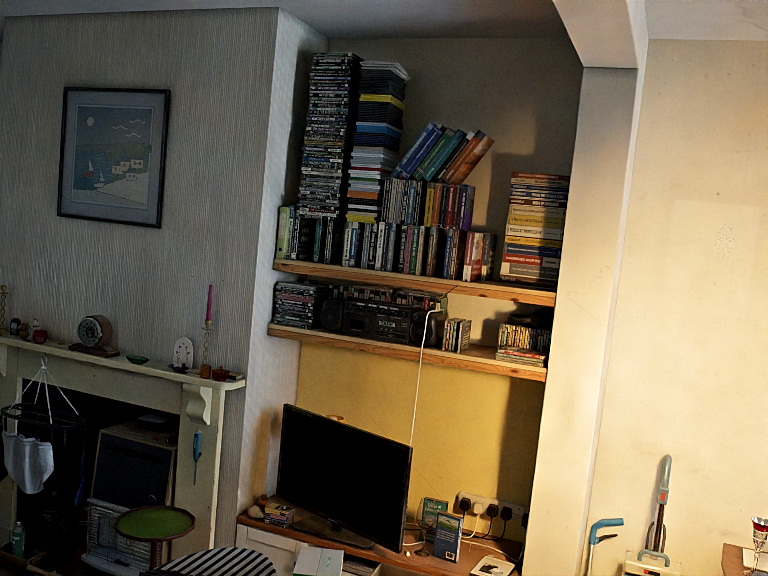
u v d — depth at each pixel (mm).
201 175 3117
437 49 3189
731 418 2818
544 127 3034
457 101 3167
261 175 3007
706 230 2822
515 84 3070
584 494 2699
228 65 3043
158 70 3177
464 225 2871
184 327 3186
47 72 3417
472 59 3134
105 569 3245
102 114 3283
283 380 3381
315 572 1914
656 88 2864
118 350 3330
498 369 2810
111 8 3198
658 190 2880
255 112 3005
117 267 3310
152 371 3089
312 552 2029
